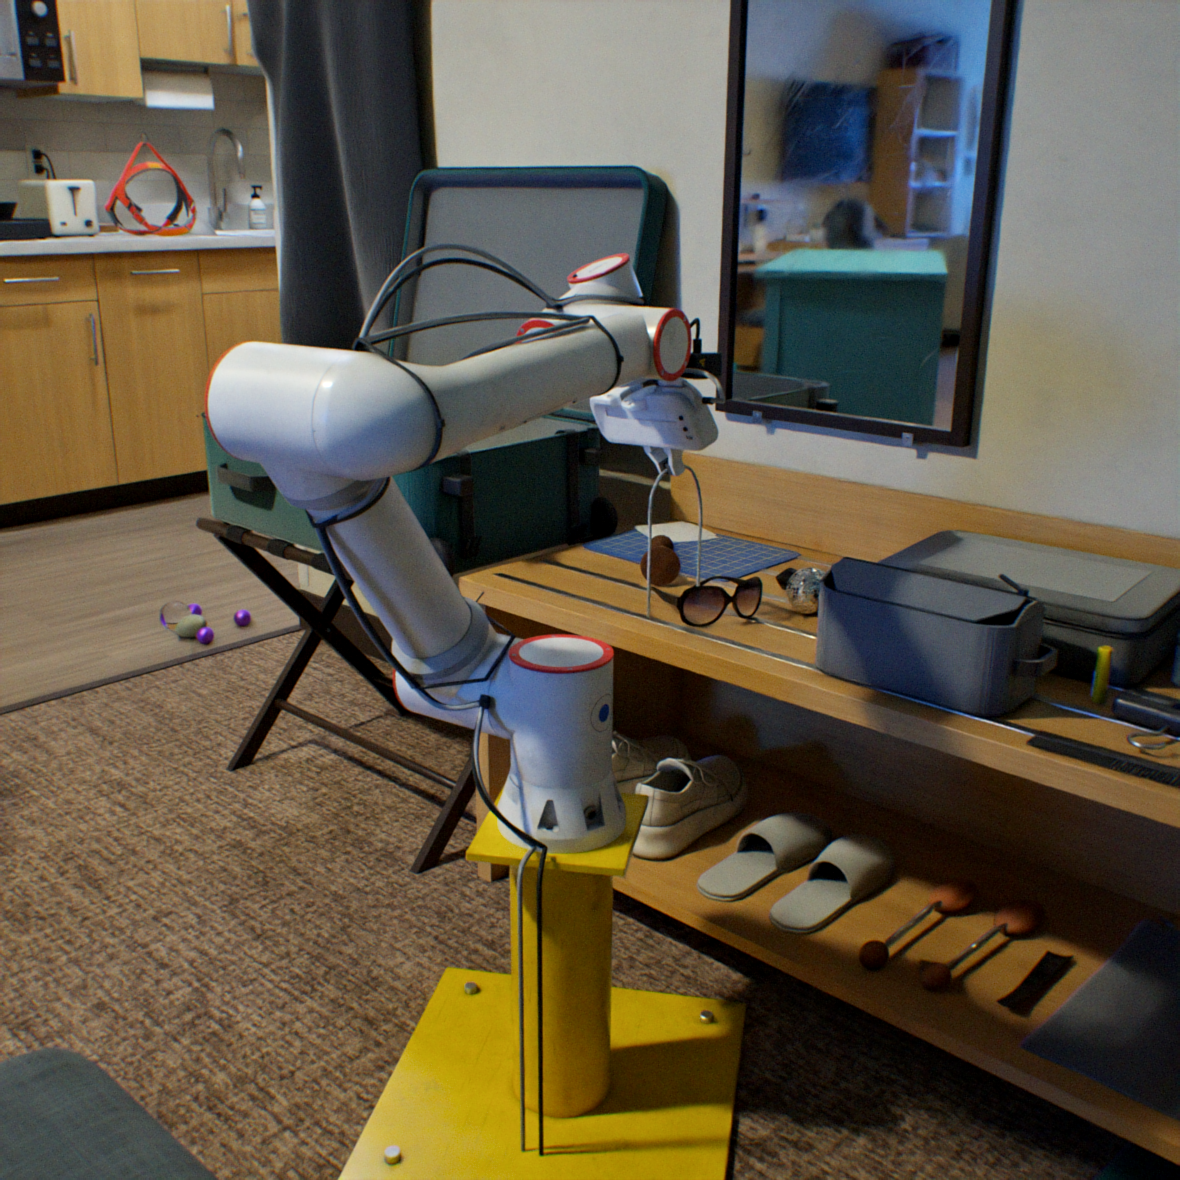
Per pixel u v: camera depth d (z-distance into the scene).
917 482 1.968
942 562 1.686
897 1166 1.481
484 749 2.013
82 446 4.250
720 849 1.966
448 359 2.519
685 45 2.082
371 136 2.538
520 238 2.382
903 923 1.770
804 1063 1.654
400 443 1.118
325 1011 1.754
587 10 2.204
